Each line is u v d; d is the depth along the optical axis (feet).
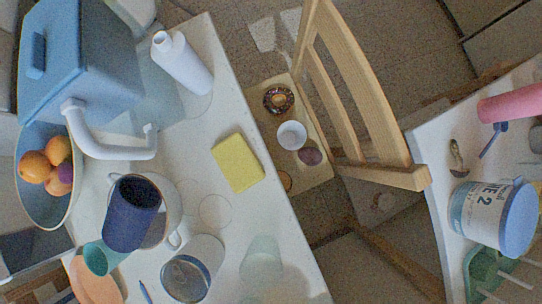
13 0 1.315
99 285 1.115
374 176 1.192
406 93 3.664
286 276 1.144
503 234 0.524
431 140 0.919
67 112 0.461
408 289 1.539
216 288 1.139
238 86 1.199
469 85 2.353
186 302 0.782
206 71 1.033
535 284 0.681
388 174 1.007
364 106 1.031
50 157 0.923
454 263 0.887
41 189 1.032
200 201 1.165
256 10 3.736
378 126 0.975
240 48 3.695
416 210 2.840
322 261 2.836
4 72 1.303
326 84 1.417
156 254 1.147
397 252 1.856
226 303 1.134
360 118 3.637
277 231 1.158
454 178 0.910
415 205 3.001
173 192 1.061
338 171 1.950
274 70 3.674
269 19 3.725
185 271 0.797
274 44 3.698
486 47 2.915
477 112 0.919
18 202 1.865
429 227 2.254
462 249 0.891
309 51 1.428
